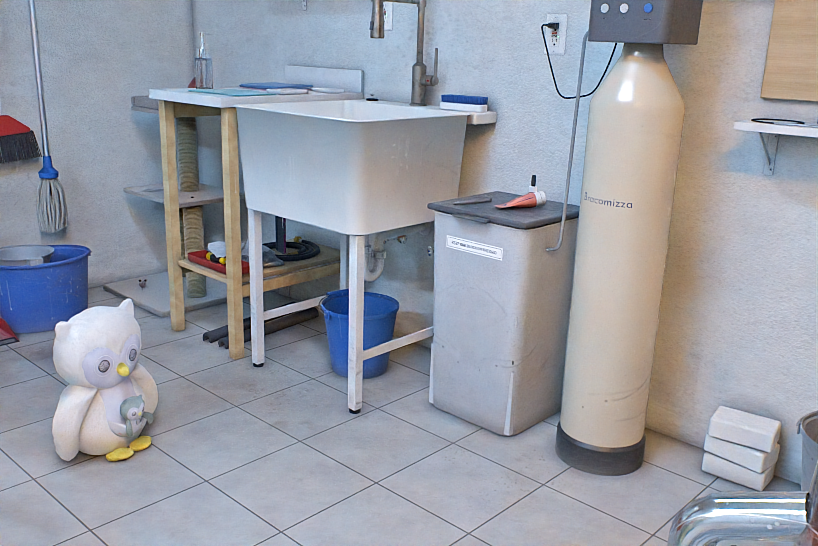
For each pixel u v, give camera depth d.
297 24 3.117
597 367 2.042
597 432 2.086
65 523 1.830
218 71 3.535
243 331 2.953
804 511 0.301
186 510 1.895
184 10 3.561
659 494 2.028
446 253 2.302
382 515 1.900
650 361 2.067
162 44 3.519
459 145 2.455
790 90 1.917
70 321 2.031
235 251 2.682
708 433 2.105
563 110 2.375
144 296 3.344
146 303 3.258
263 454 2.161
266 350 2.879
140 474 2.043
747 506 0.315
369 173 2.201
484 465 2.141
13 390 2.495
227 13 3.411
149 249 3.690
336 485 2.022
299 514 1.894
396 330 3.055
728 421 2.071
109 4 3.310
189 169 3.355
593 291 2.004
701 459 2.209
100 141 3.408
